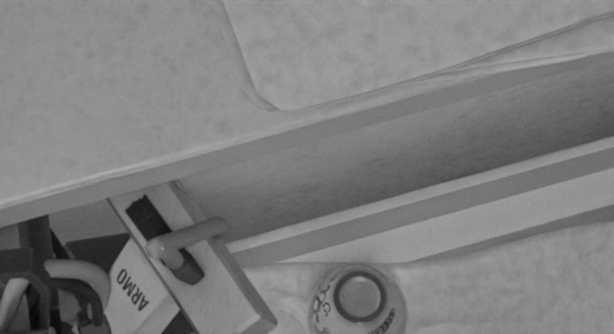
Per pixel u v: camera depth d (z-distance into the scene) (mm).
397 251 902
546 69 549
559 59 535
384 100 535
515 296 894
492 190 914
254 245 904
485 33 531
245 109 533
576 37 537
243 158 545
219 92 534
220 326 609
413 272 898
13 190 524
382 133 969
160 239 580
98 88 535
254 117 532
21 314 604
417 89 535
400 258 901
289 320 889
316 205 1064
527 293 894
